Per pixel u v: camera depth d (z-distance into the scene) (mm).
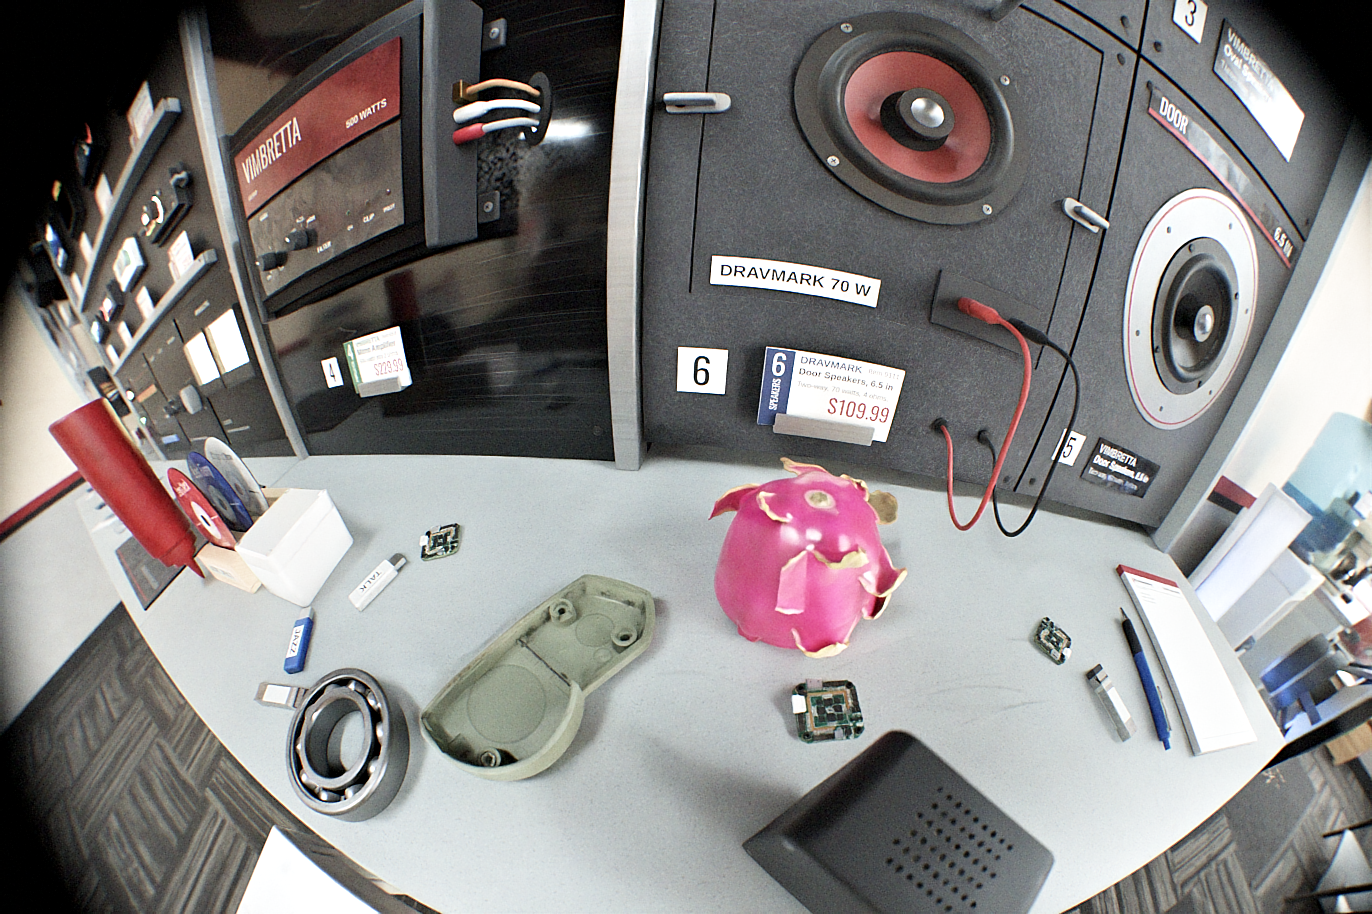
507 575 221
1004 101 92
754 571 186
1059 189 125
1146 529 332
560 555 239
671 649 197
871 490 320
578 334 248
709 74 116
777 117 137
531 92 109
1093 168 102
